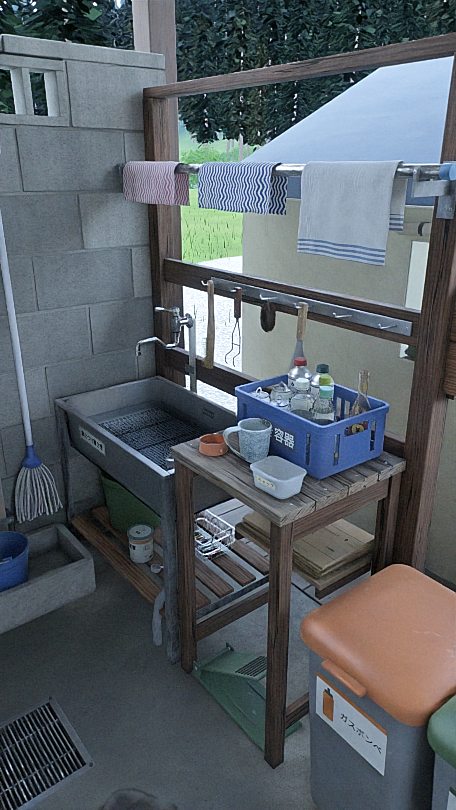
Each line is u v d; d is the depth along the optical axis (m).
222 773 1.672
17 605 2.162
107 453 2.105
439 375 1.519
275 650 1.536
